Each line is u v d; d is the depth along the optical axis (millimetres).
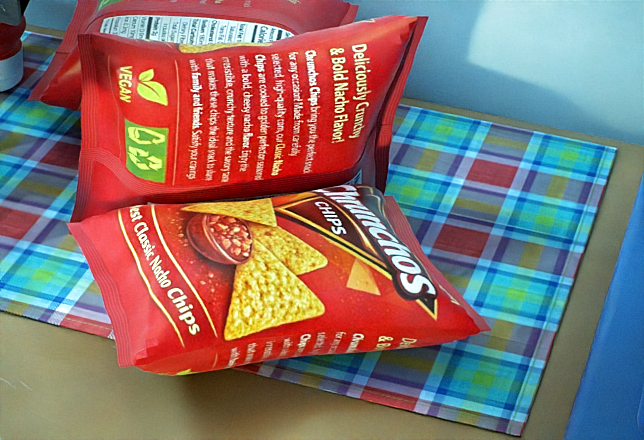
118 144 802
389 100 836
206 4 915
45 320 794
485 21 984
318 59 789
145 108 769
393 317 741
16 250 842
